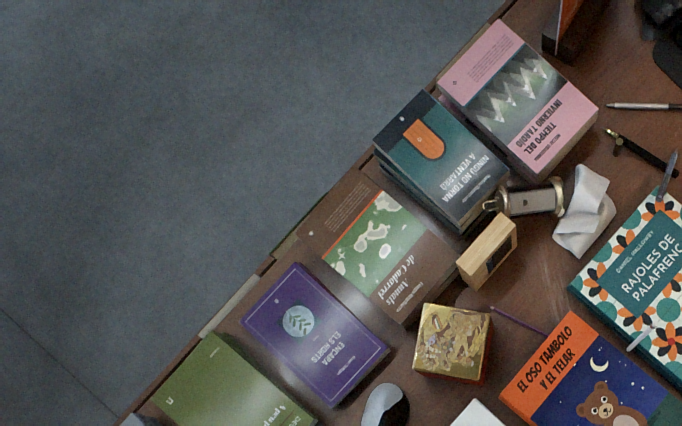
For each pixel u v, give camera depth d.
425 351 0.766
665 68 0.860
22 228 1.740
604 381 0.801
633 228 0.816
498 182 0.786
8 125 1.752
